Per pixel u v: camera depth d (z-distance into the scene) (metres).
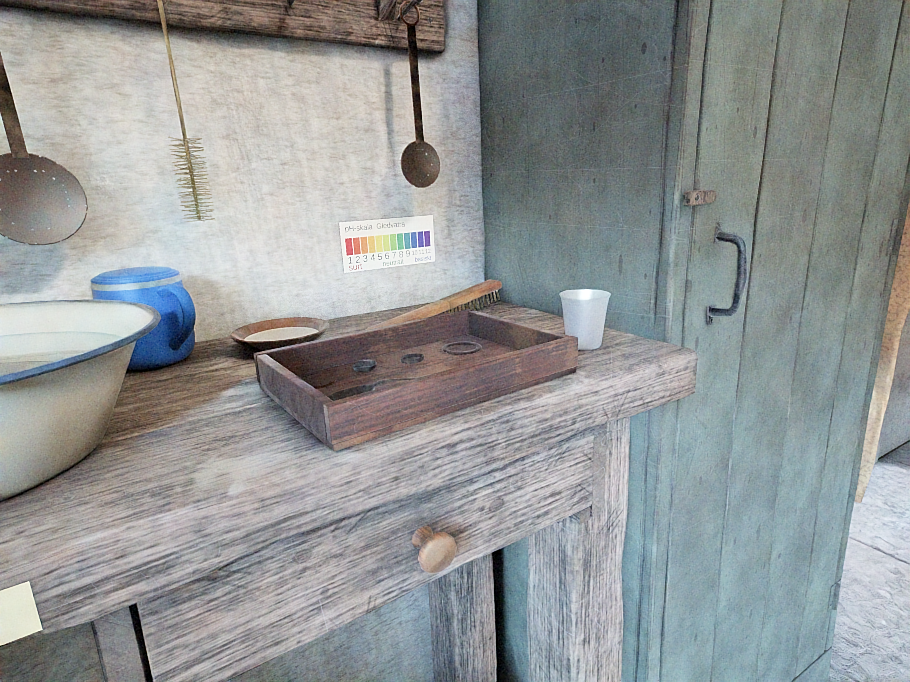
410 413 0.424
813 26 0.655
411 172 0.761
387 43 0.736
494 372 0.466
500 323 0.597
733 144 0.625
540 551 0.653
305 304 0.771
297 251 0.749
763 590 0.910
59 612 0.306
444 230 0.865
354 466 0.392
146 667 0.370
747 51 0.603
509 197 0.827
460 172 0.859
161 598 0.359
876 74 0.754
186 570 0.338
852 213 0.803
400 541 0.453
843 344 0.880
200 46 0.642
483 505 0.494
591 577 0.624
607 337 0.639
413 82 0.730
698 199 0.590
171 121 0.642
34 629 0.301
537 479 0.525
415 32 0.720
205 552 0.342
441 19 0.768
